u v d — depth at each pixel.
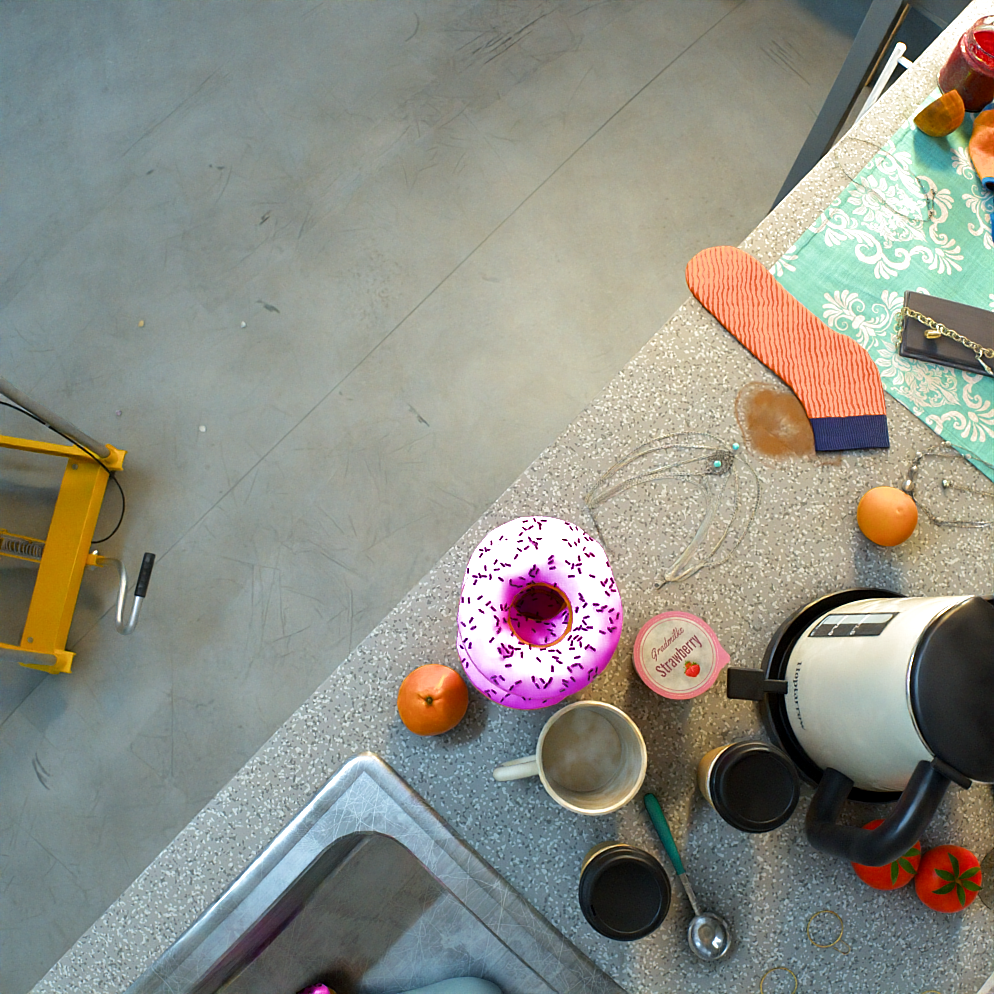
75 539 1.572
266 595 1.649
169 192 1.859
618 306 1.770
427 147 1.867
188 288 1.803
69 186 1.874
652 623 0.651
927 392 0.758
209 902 0.675
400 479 1.696
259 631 1.634
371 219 1.830
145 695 1.611
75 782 1.575
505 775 0.616
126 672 1.621
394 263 1.805
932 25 1.935
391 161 1.862
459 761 0.696
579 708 0.670
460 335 1.764
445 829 0.681
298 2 1.976
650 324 1.759
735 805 0.584
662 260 1.792
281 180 1.858
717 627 0.716
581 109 1.881
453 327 1.768
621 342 1.752
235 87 1.920
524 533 0.555
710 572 0.727
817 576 0.724
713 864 0.673
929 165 0.812
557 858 0.677
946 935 0.652
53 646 1.488
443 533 1.669
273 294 1.795
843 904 0.662
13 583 1.666
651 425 0.758
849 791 0.625
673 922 0.664
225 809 0.691
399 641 0.719
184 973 0.659
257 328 1.778
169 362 1.765
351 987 0.812
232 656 1.624
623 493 0.744
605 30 1.932
